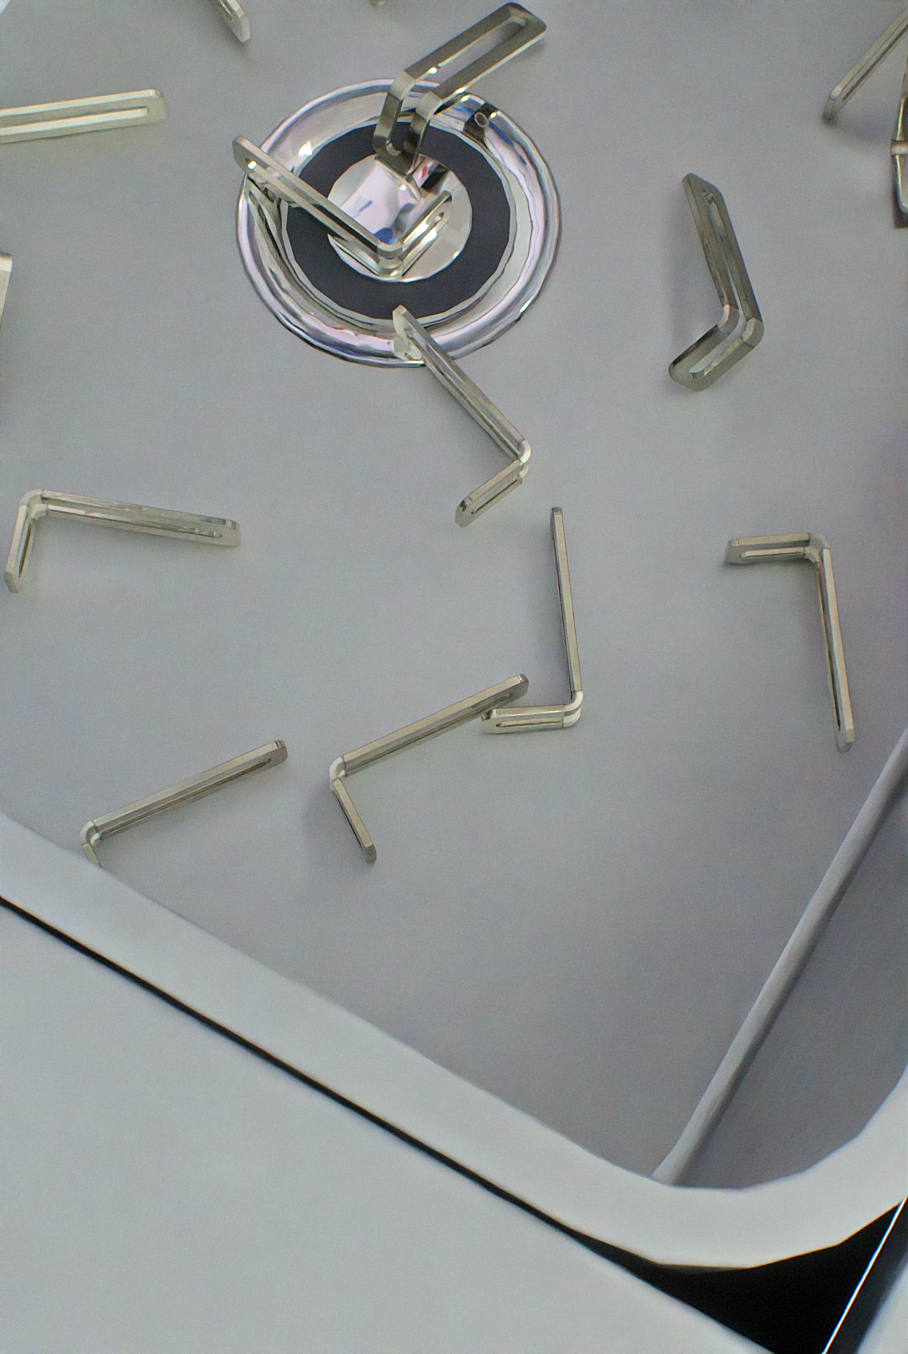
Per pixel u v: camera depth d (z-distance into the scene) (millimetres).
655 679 679
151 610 684
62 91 732
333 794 665
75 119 724
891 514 694
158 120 728
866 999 483
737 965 655
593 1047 649
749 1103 590
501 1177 379
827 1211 378
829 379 706
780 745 673
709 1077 646
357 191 719
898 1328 372
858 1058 446
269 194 721
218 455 698
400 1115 382
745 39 739
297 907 659
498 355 707
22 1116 380
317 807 667
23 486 694
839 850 665
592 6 742
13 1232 375
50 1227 375
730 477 697
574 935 657
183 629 682
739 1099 620
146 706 676
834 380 706
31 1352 370
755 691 678
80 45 737
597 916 659
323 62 735
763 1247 376
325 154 726
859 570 689
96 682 677
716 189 720
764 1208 378
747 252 718
